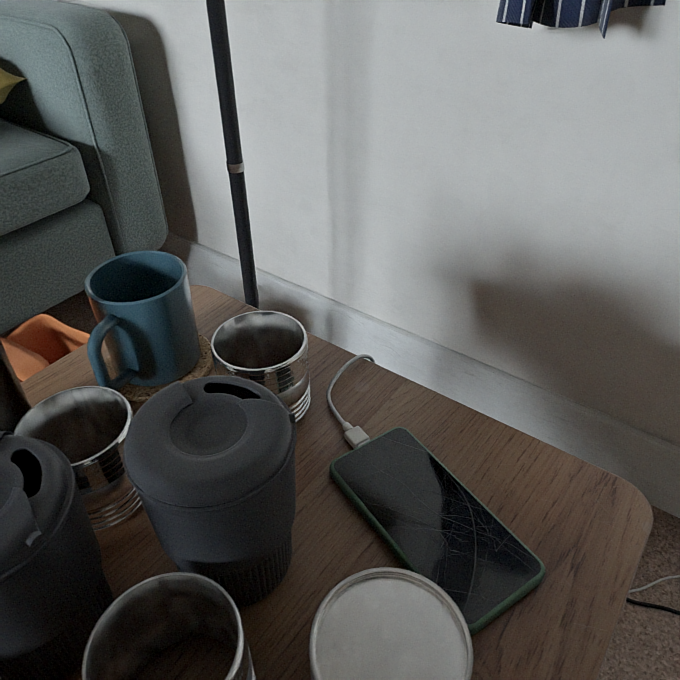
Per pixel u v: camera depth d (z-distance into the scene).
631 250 0.748
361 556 0.396
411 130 0.847
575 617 0.364
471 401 1.036
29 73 1.003
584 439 0.930
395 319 1.065
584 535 0.408
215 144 1.111
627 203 0.721
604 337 0.834
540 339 0.900
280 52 0.913
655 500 0.909
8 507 0.274
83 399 0.428
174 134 1.168
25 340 0.893
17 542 0.261
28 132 1.020
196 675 0.339
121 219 1.120
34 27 0.951
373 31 0.803
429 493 0.423
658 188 0.692
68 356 0.559
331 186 0.993
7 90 1.002
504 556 0.384
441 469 0.439
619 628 0.771
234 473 0.287
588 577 0.384
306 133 0.966
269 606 0.370
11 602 0.271
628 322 0.801
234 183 0.799
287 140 0.998
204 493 0.282
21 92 1.048
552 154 0.745
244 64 0.969
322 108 0.921
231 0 0.918
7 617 0.275
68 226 1.048
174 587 0.318
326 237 1.063
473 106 0.774
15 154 0.944
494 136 0.778
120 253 1.170
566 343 0.876
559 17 0.588
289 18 0.872
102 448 0.462
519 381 0.956
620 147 0.693
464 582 0.371
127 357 0.493
